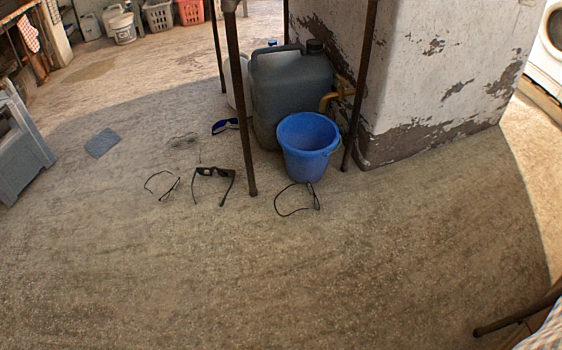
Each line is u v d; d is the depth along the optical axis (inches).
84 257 27.82
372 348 20.62
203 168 37.80
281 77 34.50
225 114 49.72
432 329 20.96
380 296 24.91
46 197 34.66
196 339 21.91
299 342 21.86
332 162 40.20
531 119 46.73
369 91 32.14
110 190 36.54
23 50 63.84
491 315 20.22
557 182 32.54
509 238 27.22
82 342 19.31
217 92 55.47
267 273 27.90
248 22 88.73
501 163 37.69
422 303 23.49
